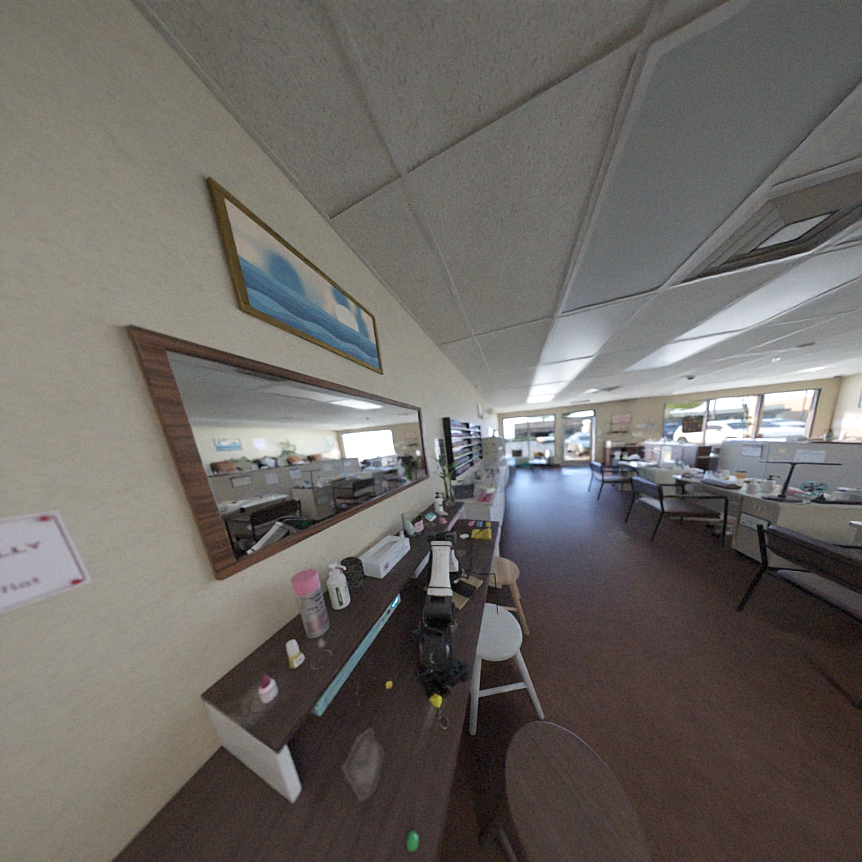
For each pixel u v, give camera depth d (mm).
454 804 713
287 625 608
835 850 595
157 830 370
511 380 3355
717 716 882
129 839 362
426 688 527
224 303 511
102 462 352
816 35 485
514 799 515
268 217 614
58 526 316
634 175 731
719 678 1011
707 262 1148
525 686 913
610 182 742
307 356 713
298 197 705
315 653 519
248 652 528
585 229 913
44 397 311
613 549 2148
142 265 399
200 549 456
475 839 648
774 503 1612
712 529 2411
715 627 1263
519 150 648
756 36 481
